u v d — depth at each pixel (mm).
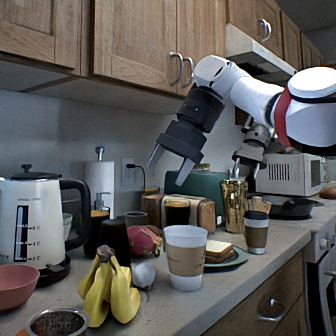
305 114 448
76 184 692
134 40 856
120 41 817
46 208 626
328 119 440
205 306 514
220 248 725
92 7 761
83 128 1115
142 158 1345
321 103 428
